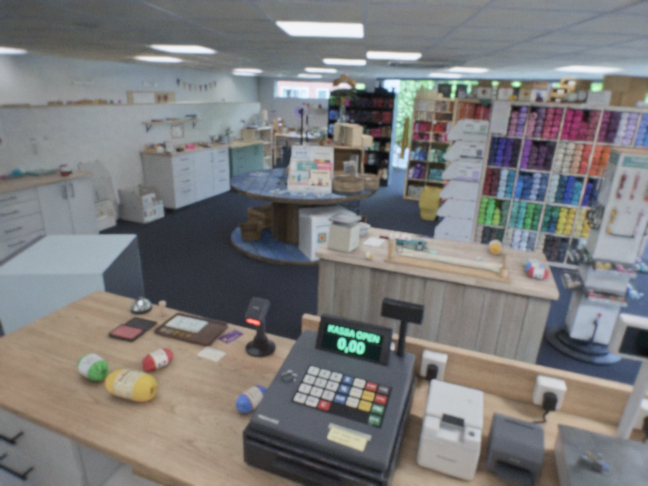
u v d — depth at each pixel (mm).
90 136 5214
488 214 4911
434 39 3319
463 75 7852
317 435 946
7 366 1324
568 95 4296
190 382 1297
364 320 2668
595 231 2940
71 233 4596
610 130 4220
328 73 9681
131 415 1153
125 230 5396
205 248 4903
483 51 3954
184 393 1248
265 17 2656
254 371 1362
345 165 4770
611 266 2880
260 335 1447
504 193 4834
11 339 1466
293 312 3563
